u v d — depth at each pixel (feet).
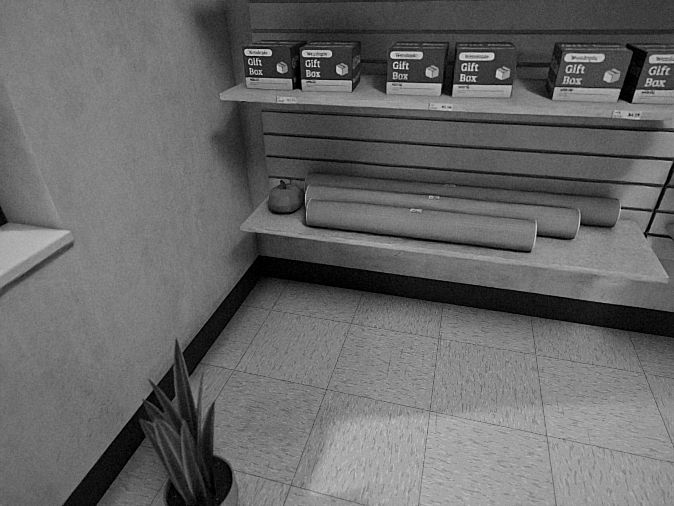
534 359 4.658
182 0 3.727
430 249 3.944
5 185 2.804
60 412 3.041
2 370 2.594
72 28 2.752
